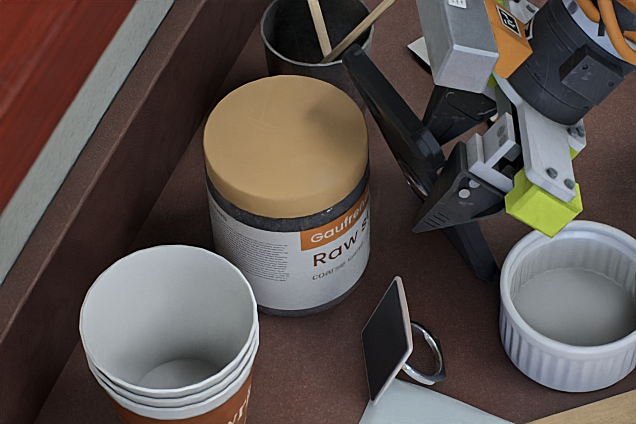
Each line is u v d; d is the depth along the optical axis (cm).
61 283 84.7
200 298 82.1
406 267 92.3
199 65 96.0
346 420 86.1
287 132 84.4
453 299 90.8
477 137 78.4
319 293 88.8
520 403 86.4
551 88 77.0
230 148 83.9
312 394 87.2
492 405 86.4
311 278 87.4
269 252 85.4
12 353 80.8
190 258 80.1
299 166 83.0
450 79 73.5
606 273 90.2
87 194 84.9
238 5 99.8
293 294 88.4
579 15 75.0
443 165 79.4
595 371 84.7
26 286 81.2
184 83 94.4
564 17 75.6
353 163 83.0
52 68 32.9
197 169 97.3
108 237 89.5
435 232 93.8
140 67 90.4
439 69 73.2
